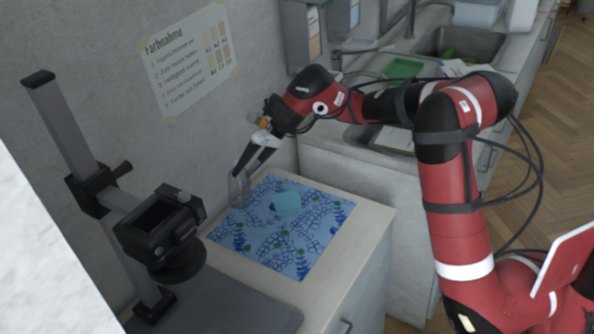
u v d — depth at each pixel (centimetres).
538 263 86.2
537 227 230.1
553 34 403.5
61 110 71.8
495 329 80.9
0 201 9.4
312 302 109.2
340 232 126.3
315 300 109.6
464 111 73.3
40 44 76.5
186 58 106.5
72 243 94.3
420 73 186.6
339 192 139.5
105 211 83.9
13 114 76.1
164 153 109.7
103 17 85.1
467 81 79.2
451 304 82.9
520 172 264.1
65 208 90.3
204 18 107.7
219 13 111.7
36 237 10.4
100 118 91.1
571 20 424.0
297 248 123.1
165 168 111.6
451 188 74.9
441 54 222.4
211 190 130.7
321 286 112.6
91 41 84.4
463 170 72.6
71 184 79.4
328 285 112.6
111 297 108.7
